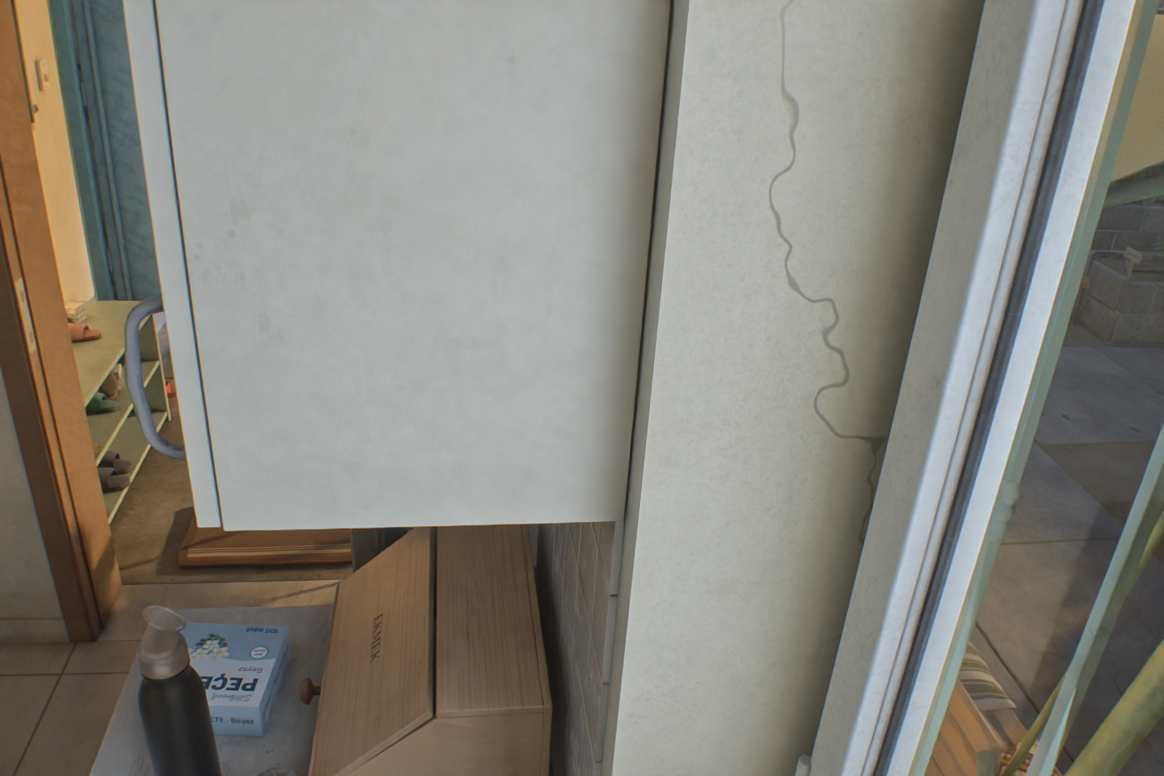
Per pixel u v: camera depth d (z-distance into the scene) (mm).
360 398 673
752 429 685
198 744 1043
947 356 580
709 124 579
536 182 621
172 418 3718
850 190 612
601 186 628
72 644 2562
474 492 723
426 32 569
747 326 646
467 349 668
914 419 622
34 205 2208
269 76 567
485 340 667
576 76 593
